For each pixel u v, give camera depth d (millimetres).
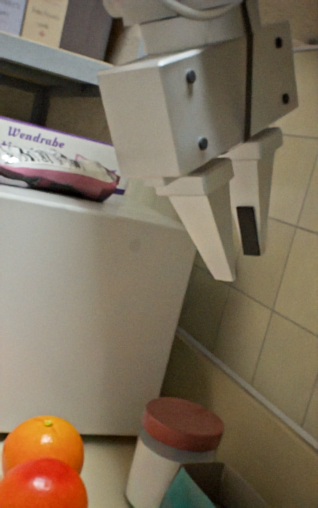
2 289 608
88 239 629
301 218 669
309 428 607
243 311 744
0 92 1962
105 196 725
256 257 736
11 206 590
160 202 1015
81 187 702
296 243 670
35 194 641
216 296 807
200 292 847
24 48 1051
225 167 306
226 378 736
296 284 659
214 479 563
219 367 766
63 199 660
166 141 269
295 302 656
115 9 323
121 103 274
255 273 733
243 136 312
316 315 623
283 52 340
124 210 704
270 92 331
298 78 713
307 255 650
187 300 878
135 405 703
